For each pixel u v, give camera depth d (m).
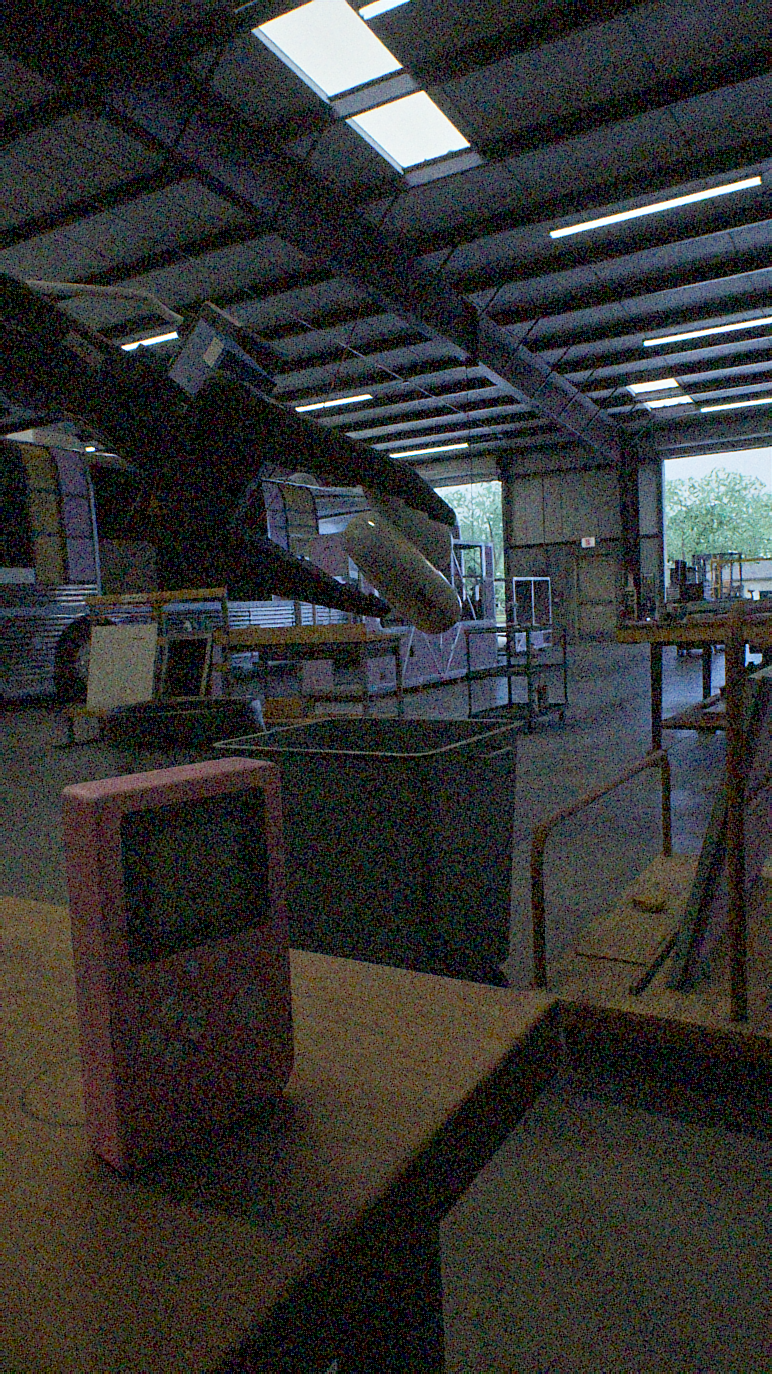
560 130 9.422
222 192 8.966
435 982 0.470
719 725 5.440
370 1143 0.331
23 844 4.469
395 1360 0.420
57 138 9.668
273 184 9.616
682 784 5.140
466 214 11.288
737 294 13.607
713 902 1.952
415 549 0.336
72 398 0.305
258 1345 0.248
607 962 2.164
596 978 2.076
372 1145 0.329
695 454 20.319
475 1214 1.593
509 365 14.941
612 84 8.834
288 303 13.890
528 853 3.875
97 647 8.084
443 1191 0.341
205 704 2.847
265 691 8.144
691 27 8.041
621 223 11.480
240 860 0.347
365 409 18.767
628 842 3.973
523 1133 1.830
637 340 15.362
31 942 0.559
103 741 8.226
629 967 2.129
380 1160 0.320
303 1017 0.437
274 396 18.369
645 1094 1.952
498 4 7.775
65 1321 0.253
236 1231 0.287
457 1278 1.444
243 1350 0.243
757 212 11.126
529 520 22.683
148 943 0.319
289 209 9.858
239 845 0.346
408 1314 0.421
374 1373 0.428
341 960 0.506
